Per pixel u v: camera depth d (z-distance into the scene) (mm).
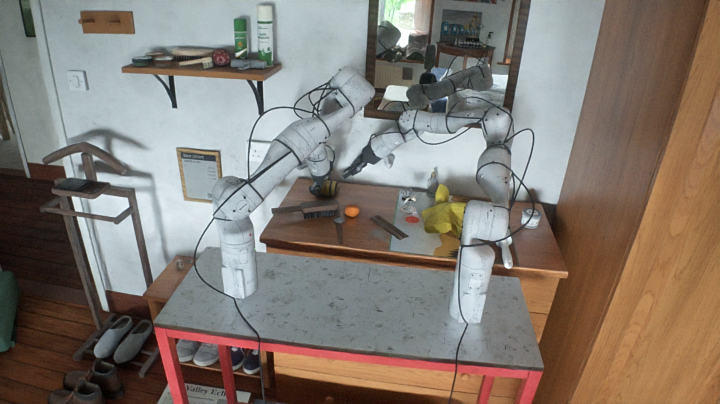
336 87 1226
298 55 1756
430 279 1398
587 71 1630
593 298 1378
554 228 1860
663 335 1280
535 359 1123
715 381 1332
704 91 969
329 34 1705
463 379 1695
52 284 2710
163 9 1742
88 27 1796
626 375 1366
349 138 1881
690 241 1137
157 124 1974
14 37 3387
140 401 2032
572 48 1603
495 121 1379
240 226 1214
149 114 1957
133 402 2023
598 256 1380
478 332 1203
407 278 1398
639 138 1183
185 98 1901
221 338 1171
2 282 2374
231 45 1773
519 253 1533
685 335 1270
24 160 3896
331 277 1384
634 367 1348
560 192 1832
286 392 1914
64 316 2473
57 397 1928
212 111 1910
